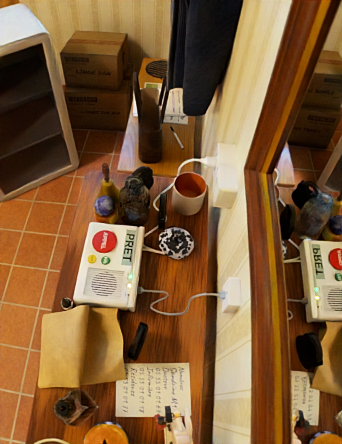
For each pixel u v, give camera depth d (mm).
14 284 1505
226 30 748
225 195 639
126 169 1322
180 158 1368
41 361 591
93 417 563
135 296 653
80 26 1801
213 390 638
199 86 885
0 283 1502
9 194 1711
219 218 815
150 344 643
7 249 1598
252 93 559
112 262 686
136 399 585
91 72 1726
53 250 1611
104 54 1621
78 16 1742
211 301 804
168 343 646
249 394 405
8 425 1180
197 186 807
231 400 489
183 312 624
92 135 2036
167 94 1131
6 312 1431
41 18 1753
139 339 555
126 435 533
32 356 1339
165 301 692
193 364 626
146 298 693
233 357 519
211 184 1023
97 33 1747
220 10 712
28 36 1106
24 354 1340
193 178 791
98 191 817
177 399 588
